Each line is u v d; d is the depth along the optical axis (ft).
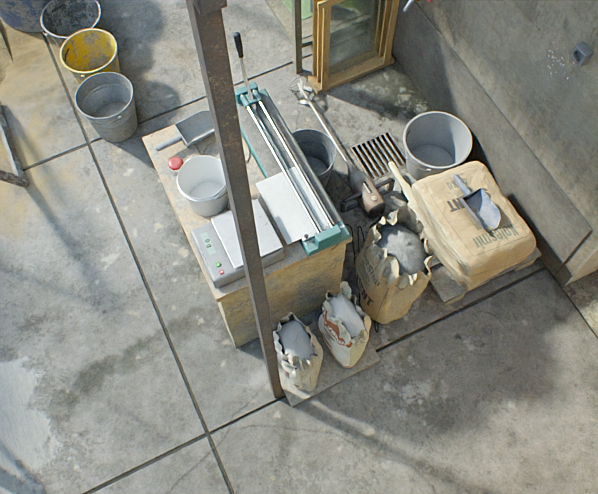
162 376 9.776
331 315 8.682
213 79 3.323
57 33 12.536
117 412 9.556
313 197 8.199
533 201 9.960
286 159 8.652
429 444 9.252
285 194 8.388
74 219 10.996
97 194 11.201
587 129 8.195
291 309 9.615
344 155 11.428
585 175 8.602
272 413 9.496
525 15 8.407
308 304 9.774
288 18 11.905
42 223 10.976
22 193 11.246
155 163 8.783
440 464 9.130
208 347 9.954
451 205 9.621
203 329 10.082
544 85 8.629
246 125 8.910
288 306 9.471
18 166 11.309
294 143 8.761
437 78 11.178
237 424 9.439
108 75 11.317
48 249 10.758
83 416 9.542
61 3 12.340
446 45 10.460
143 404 9.599
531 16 8.306
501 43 9.130
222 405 9.561
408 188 10.844
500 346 9.854
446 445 9.240
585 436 9.249
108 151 11.585
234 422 9.473
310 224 8.186
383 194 10.999
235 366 9.813
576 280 10.290
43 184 11.316
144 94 12.132
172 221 10.931
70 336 10.087
